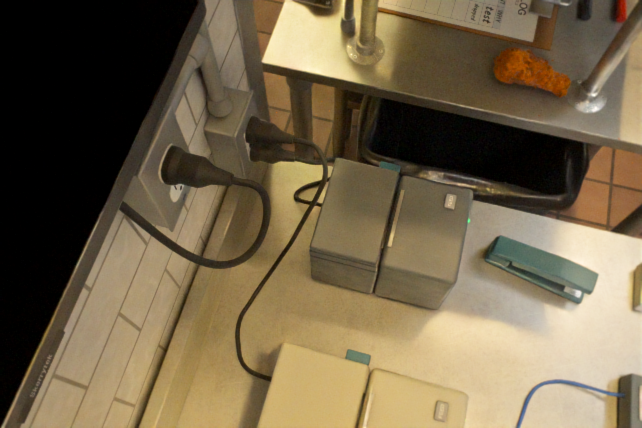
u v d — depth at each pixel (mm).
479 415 828
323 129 2076
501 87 944
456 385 845
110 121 317
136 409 724
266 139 737
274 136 736
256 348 870
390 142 1587
